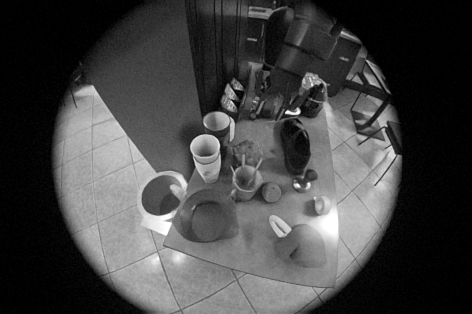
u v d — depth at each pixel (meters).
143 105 0.589
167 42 0.361
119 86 0.532
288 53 0.302
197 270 1.049
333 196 0.487
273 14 0.551
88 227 1.168
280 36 0.612
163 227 0.938
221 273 1.042
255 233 0.428
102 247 1.092
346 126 1.871
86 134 1.753
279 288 0.983
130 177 1.447
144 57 0.411
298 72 0.314
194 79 0.436
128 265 1.040
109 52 0.415
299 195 0.490
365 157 1.608
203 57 0.444
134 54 0.408
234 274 1.040
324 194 0.491
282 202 0.478
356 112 2.002
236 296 0.960
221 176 0.525
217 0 0.415
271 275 0.369
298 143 0.574
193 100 0.503
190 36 0.343
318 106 0.631
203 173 0.428
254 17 1.612
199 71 0.444
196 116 0.563
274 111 0.709
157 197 0.962
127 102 0.598
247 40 1.855
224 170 0.537
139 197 0.781
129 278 0.987
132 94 0.552
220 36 0.533
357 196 1.358
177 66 0.414
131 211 1.269
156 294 0.944
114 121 1.871
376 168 1.528
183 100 0.515
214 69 0.565
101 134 1.750
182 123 0.618
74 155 1.577
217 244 0.411
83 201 1.292
